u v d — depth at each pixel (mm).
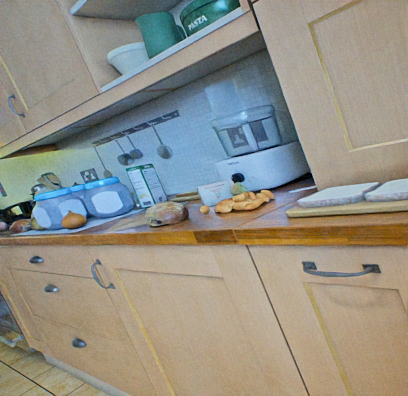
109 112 1618
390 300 561
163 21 1036
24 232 1563
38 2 1243
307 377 733
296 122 802
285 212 710
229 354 884
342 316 629
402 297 539
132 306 1099
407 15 621
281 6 731
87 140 2007
